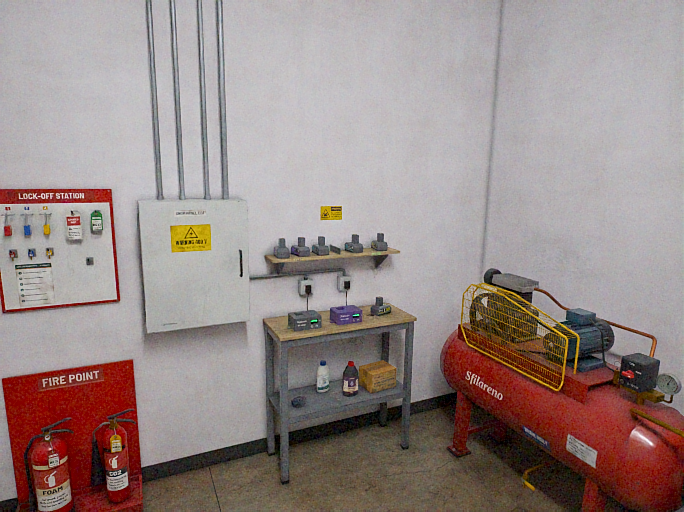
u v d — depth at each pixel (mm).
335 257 2718
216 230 2372
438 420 3335
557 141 2774
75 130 2193
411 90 2929
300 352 2922
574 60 2634
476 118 3185
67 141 2187
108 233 2313
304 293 2805
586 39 2558
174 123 2372
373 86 2812
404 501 2513
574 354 2227
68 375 2356
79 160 2222
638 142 2334
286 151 2651
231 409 2790
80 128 2200
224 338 2691
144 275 2261
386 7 2756
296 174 2701
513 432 3194
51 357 2321
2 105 2058
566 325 2269
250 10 2432
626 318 2452
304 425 3031
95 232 2287
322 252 2698
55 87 2129
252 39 2462
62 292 2272
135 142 2311
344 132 2784
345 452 2942
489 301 2647
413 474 2737
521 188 3054
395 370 2942
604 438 1968
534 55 2887
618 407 2014
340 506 2469
